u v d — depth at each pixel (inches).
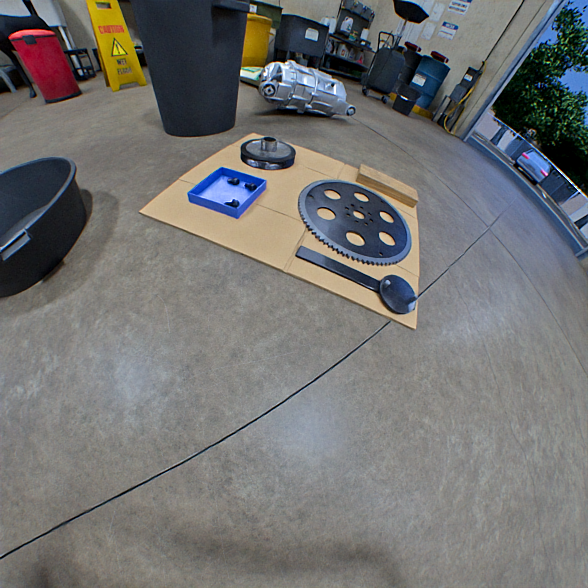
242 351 13.15
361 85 121.86
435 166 42.90
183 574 5.84
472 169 60.44
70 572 4.01
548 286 33.46
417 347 16.31
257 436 10.96
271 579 6.71
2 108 23.54
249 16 35.21
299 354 13.94
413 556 8.29
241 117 31.32
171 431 9.80
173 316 12.99
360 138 37.43
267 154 22.38
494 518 9.97
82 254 12.88
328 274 17.15
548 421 15.92
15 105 25.28
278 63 26.11
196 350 12.42
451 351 16.99
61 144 19.28
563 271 46.64
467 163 63.31
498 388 16.38
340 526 9.06
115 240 14.31
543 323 25.02
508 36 51.36
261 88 26.83
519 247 36.58
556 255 52.35
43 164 11.11
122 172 18.41
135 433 9.06
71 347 9.80
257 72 43.94
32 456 6.01
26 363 8.08
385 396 13.81
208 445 10.02
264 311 14.78
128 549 5.69
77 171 17.11
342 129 38.00
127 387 10.11
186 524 7.41
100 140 21.18
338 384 13.55
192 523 7.53
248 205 18.57
